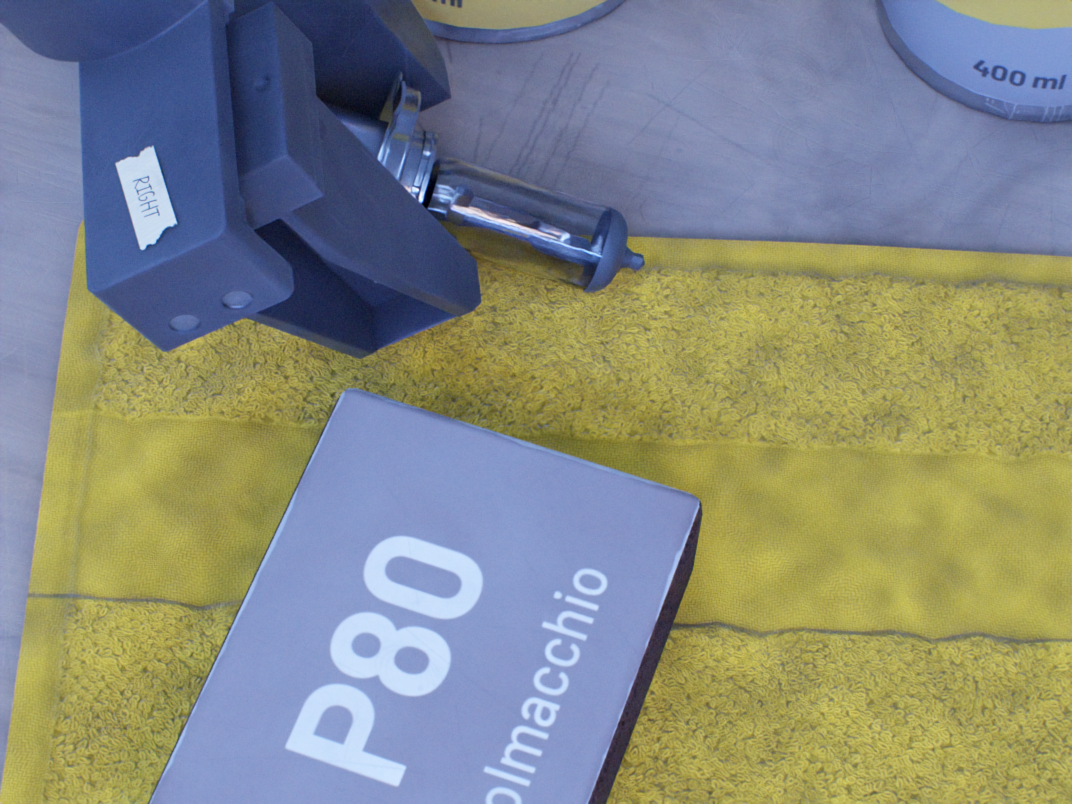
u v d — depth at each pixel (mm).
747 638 476
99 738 461
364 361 507
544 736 434
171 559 482
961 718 468
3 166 536
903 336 514
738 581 483
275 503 488
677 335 513
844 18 566
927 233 534
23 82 549
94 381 503
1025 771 463
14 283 520
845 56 560
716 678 471
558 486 461
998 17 527
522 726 435
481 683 439
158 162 409
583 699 438
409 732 434
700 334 513
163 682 468
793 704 469
